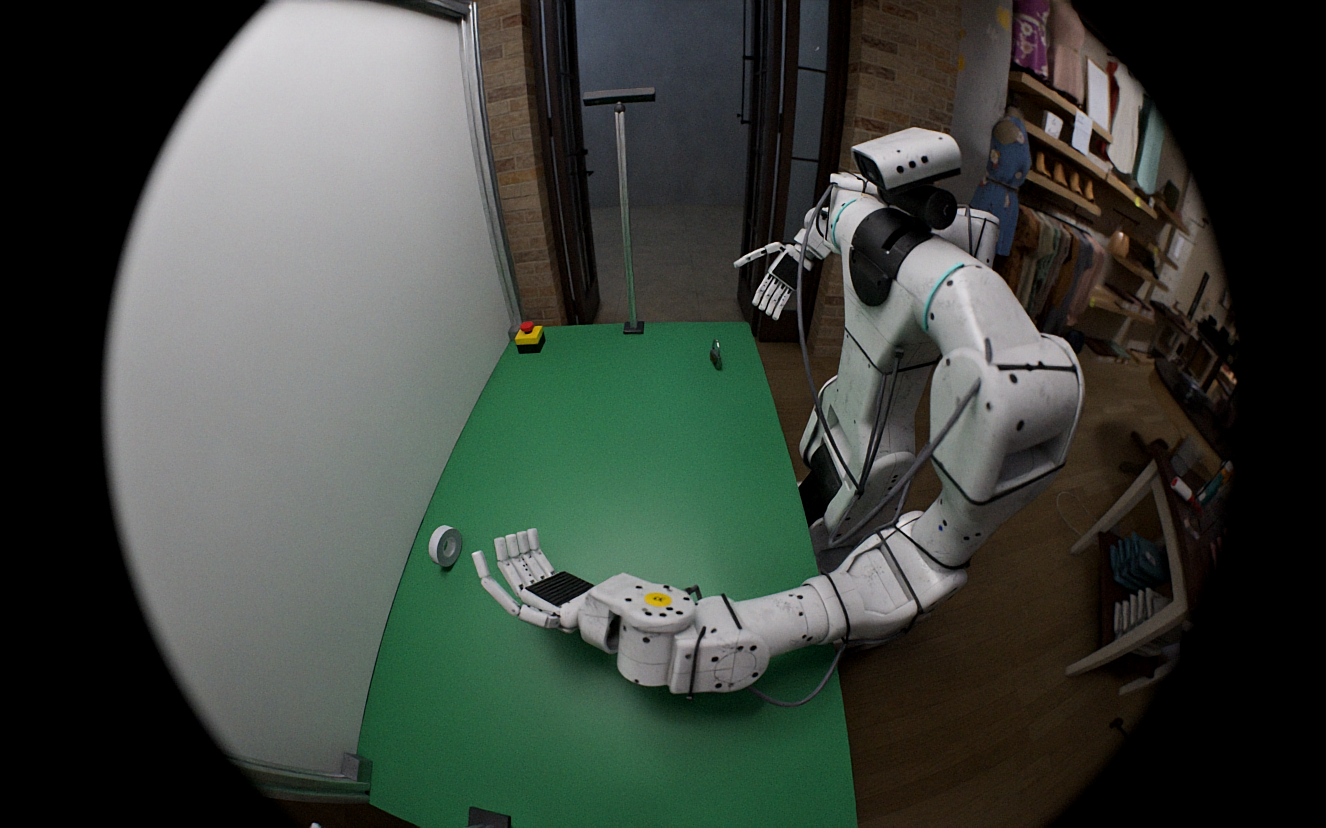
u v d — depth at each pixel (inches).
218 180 6.59
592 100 27.54
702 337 43.78
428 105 21.23
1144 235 64.28
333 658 13.13
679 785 13.30
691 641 12.97
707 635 13.45
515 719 15.64
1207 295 68.76
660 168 194.57
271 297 11.65
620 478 29.01
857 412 20.84
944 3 32.19
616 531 25.54
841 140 60.08
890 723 31.97
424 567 22.44
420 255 24.91
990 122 52.30
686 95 165.29
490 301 38.43
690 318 103.41
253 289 10.39
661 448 31.28
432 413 27.92
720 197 206.59
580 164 81.43
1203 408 28.51
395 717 14.13
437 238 26.98
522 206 64.77
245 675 6.87
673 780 13.53
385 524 20.87
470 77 24.95
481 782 12.34
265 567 10.40
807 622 14.69
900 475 20.88
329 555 15.18
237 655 6.92
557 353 41.88
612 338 43.90
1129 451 58.77
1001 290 10.27
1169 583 28.44
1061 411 8.61
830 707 16.02
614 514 26.58
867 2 36.34
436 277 27.60
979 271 10.62
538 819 11.20
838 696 16.44
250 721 5.78
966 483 10.67
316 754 8.56
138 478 4.14
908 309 13.91
